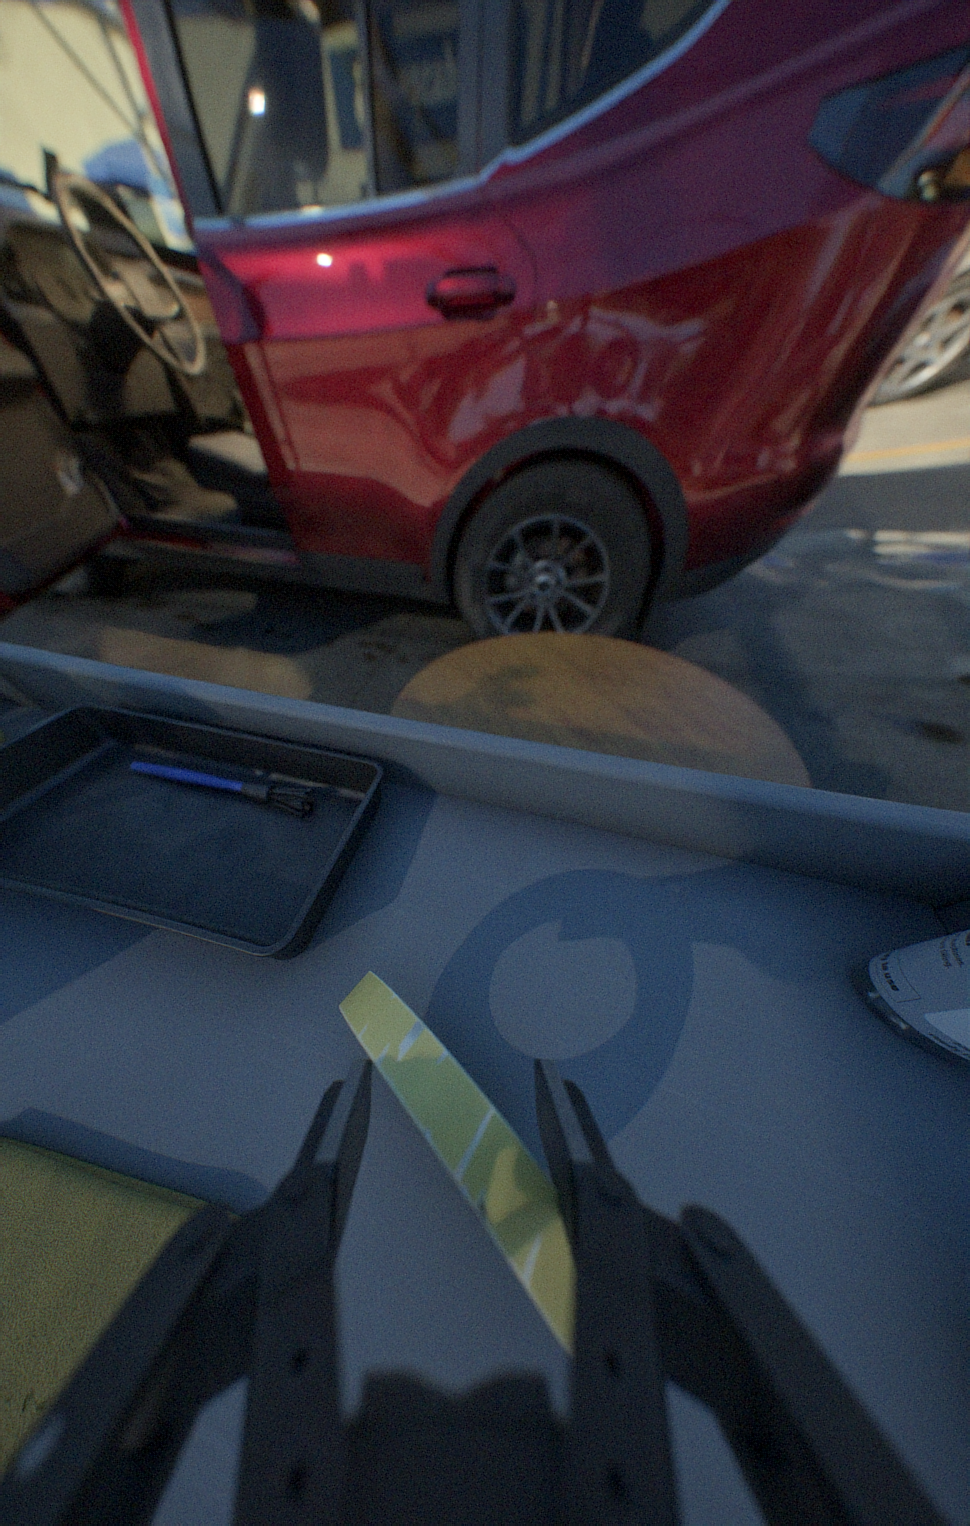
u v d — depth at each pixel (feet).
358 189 30.075
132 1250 0.610
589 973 0.819
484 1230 0.612
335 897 0.944
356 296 3.792
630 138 3.114
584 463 4.109
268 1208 0.313
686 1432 0.540
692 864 0.982
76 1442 0.239
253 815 1.108
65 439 5.567
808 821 0.842
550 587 5.002
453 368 3.846
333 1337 0.240
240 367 4.368
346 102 28.490
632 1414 0.221
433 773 1.094
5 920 0.950
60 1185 0.656
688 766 2.345
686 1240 0.300
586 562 4.973
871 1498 0.228
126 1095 0.729
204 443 5.911
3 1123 0.726
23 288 5.478
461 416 4.022
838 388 3.659
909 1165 0.670
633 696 2.820
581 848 1.017
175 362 5.758
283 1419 0.220
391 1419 0.233
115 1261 0.607
